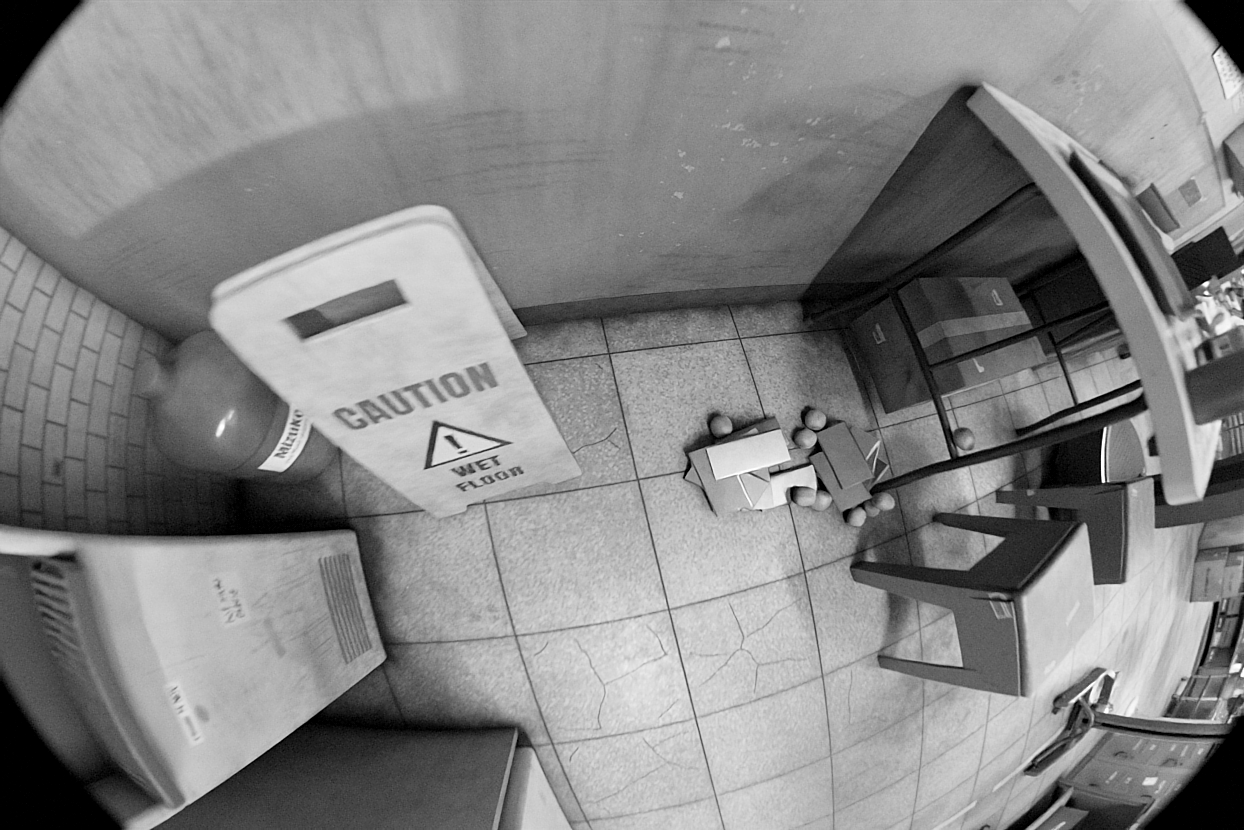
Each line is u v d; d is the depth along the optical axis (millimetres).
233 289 211
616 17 249
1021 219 648
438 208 251
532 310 812
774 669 712
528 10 226
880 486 801
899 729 670
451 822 288
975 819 493
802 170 506
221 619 270
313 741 444
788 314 978
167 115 156
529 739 606
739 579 770
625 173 478
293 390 306
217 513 578
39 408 173
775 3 234
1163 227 343
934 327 726
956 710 691
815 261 799
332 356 297
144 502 382
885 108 375
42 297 166
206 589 268
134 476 372
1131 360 1327
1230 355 112
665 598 742
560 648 685
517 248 598
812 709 684
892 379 885
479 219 510
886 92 347
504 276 669
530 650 676
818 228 670
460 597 692
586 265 688
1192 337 235
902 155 469
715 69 324
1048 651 364
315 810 229
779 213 613
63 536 103
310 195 366
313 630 435
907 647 750
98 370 310
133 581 169
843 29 259
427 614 670
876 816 552
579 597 723
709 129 416
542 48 272
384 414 393
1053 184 258
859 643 746
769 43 287
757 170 501
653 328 916
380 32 203
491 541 735
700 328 931
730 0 234
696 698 677
